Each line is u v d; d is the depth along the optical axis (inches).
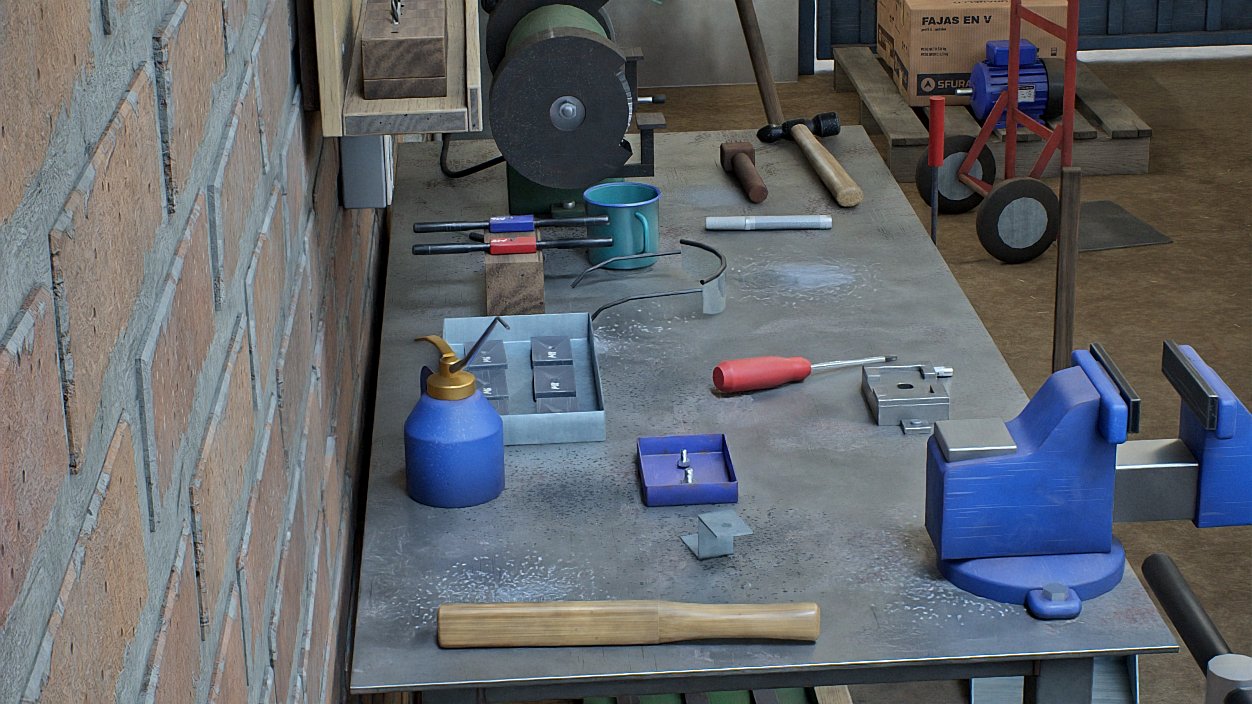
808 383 90.46
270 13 59.39
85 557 30.04
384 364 93.32
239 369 48.25
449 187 115.96
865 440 85.11
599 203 102.59
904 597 73.36
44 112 28.40
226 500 45.15
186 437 41.00
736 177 116.55
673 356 93.48
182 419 39.50
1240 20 281.18
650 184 115.73
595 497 80.88
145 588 34.64
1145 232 218.41
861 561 75.81
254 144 53.42
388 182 84.44
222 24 47.88
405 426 80.62
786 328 96.22
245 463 48.55
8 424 25.35
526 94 105.30
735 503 80.22
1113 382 72.70
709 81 273.66
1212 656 36.73
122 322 33.48
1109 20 279.71
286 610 56.39
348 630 79.62
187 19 41.90
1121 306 200.30
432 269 104.21
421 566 76.14
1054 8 241.21
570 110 105.84
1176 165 239.31
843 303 98.91
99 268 31.78
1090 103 244.38
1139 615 71.90
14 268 26.90
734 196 113.56
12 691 25.81
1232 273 207.69
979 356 92.78
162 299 38.15
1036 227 210.05
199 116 43.27
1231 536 157.58
